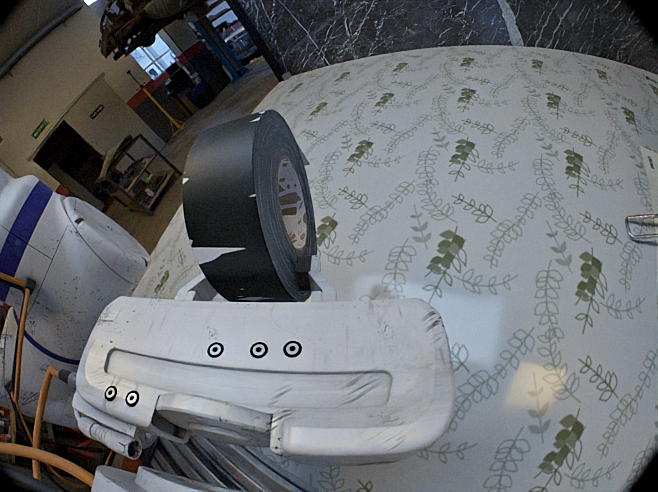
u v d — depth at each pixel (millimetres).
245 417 76
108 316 121
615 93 283
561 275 239
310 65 919
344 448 66
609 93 292
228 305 128
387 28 665
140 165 2637
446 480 188
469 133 417
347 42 770
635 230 194
